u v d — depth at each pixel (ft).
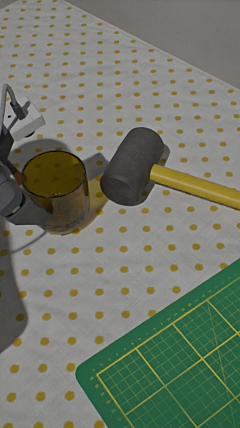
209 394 1.686
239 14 2.719
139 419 1.643
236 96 2.646
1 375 1.757
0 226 2.161
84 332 1.847
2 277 2.003
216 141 2.443
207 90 2.684
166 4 3.042
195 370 1.738
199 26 2.961
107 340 1.825
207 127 2.506
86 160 2.390
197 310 1.878
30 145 2.464
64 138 2.488
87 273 2.003
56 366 1.771
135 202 2.159
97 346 1.812
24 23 3.140
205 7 2.851
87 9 3.590
